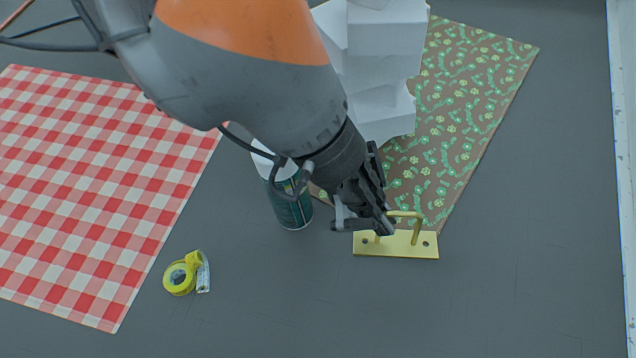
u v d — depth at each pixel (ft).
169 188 2.640
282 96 1.275
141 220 2.531
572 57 2.968
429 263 2.244
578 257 2.196
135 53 1.208
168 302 2.246
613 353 1.942
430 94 2.874
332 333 2.091
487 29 3.196
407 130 2.468
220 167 2.700
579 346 1.969
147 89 1.207
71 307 2.272
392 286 2.194
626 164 2.470
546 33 3.120
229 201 2.556
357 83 2.194
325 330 2.102
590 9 3.223
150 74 1.190
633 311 2.032
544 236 2.273
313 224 2.426
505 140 2.632
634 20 2.780
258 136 1.409
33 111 3.113
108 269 2.375
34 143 2.939
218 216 2.506
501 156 2.571
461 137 2.658
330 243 2.353
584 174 2.457
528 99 2.795
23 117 3.087
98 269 2.380
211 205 2.551
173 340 2.136
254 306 2.196
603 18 3.157
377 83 2.240
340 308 2.155
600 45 3.009
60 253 2.455
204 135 2.852
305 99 1.316
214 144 2.803
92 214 2.583
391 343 2.044
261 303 2.202
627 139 2.563
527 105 2.768
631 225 2.267
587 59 2.946
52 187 2.719
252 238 2.409
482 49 3.068
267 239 2.398
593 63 2.921
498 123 2.694
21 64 3.423
